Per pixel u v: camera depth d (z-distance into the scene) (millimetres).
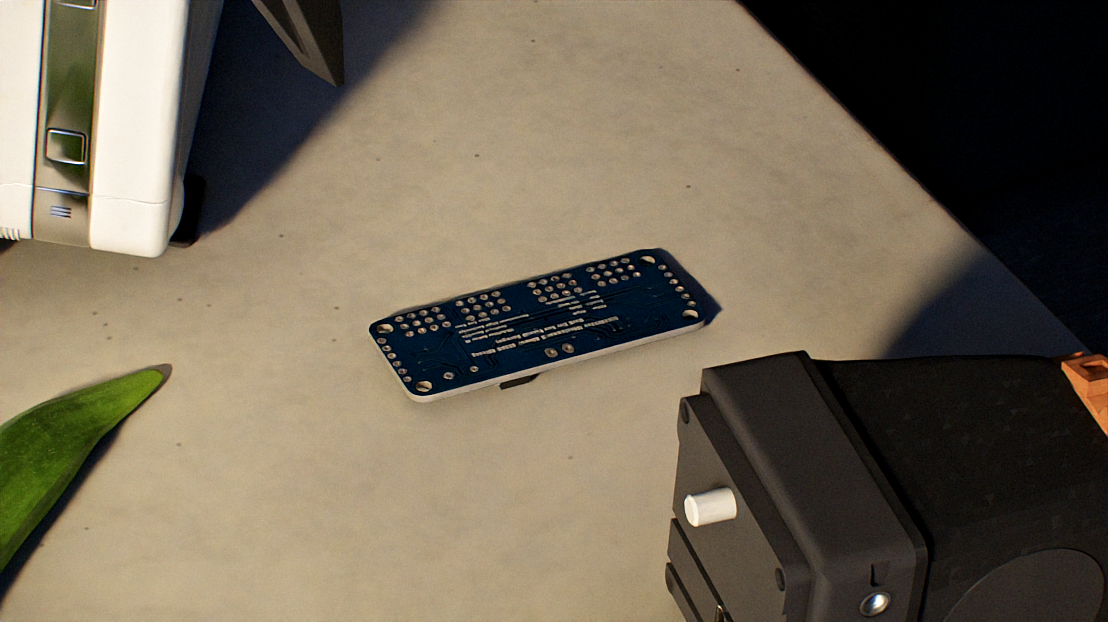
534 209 665
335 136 682
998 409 552
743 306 644
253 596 584
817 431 541
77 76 604
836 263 654
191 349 632
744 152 680
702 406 548
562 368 630
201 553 591
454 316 635
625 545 594
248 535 595
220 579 587
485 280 648
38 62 603
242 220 661
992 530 531
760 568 530
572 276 646
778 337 637
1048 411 553
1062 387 559
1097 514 540
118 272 649
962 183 2213
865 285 649
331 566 589
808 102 693
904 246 658
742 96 694
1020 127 2208
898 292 647
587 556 592
